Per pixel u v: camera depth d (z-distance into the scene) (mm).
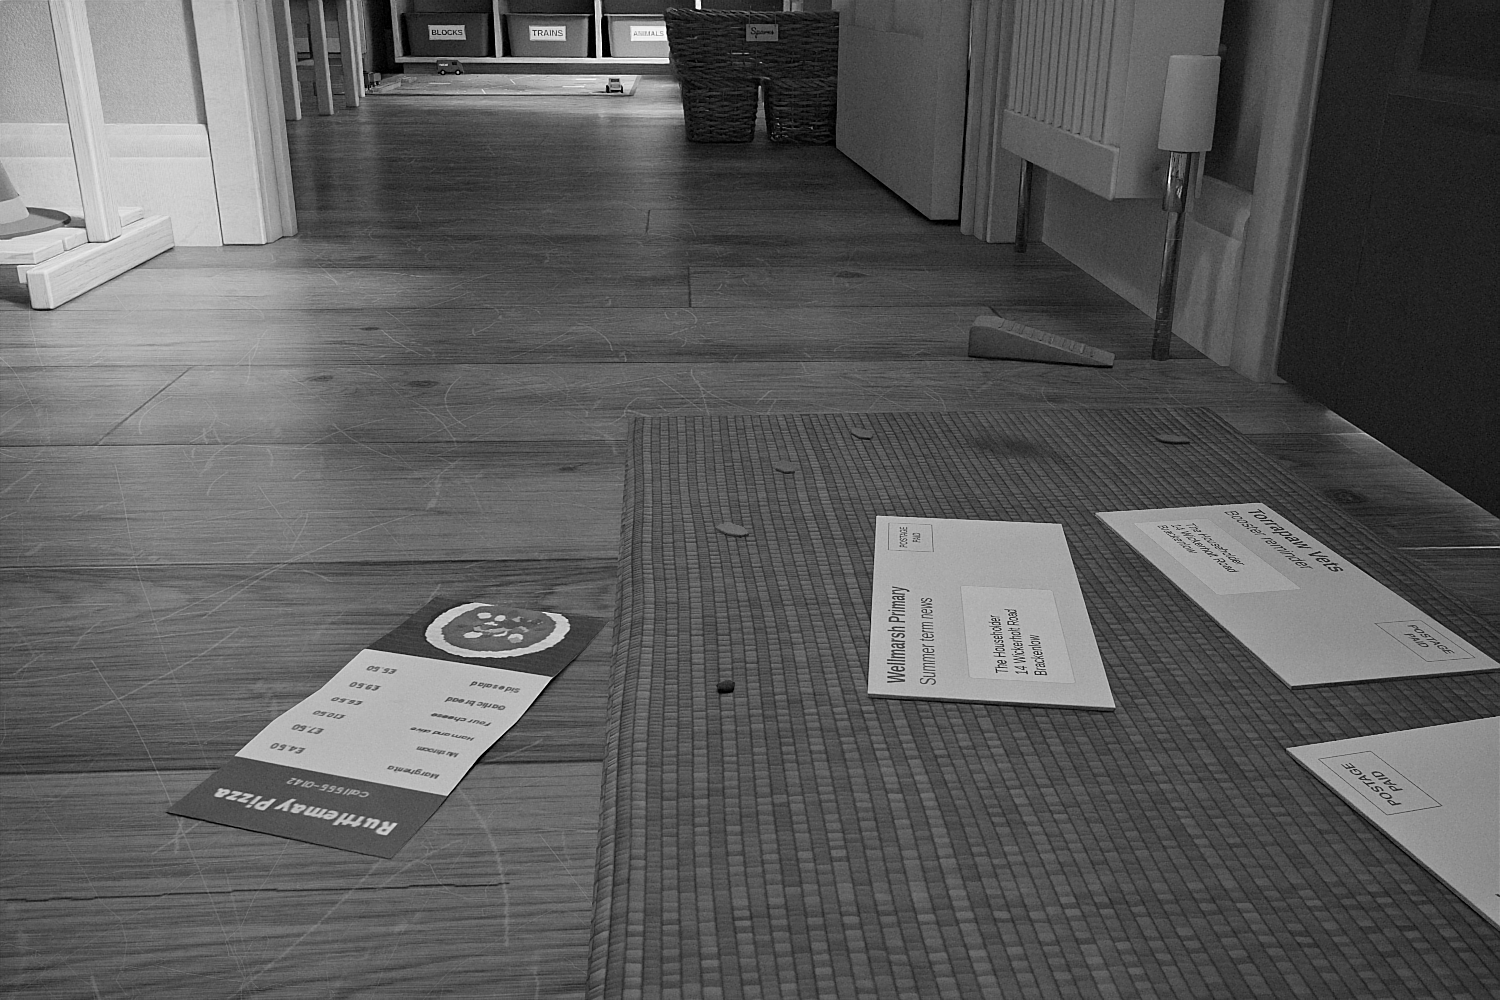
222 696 614
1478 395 829
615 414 1023
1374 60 947
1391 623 677
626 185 2202
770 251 1660
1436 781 542
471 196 2075
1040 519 813
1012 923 461
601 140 2843
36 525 806
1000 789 539
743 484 866
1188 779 547
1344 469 917
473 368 1143
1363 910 470
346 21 3492
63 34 1384
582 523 815
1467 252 838
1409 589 722
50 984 437
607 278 1500
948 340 1246
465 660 643
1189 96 1090
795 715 592
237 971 443
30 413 1015
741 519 810
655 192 2130
